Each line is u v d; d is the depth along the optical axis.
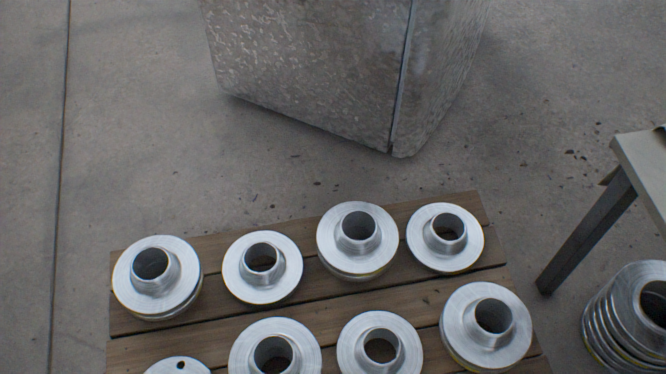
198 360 1.257
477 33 1.626
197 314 1.312
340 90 1.515
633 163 0.975
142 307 1.221
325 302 1.332
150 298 1.232
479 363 1.168
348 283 1.358
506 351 1.182
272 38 1.471
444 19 1.229
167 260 1.292
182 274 1.262
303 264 1.382
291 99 1.640
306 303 1.353
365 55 1.373
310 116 1.665
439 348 1.279
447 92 1.595
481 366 1.166
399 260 1.392
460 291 1.251
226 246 1.404
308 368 1.158
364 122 1.577
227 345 1.275
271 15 1.406
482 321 1.309
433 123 1.636
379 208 1.359
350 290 1.349
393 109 1.492
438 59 1.339
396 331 1.273
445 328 1.206
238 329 1.295
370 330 1.226
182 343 1.276
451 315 1.222
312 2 1.314
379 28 1.288
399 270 1.378
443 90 1.536
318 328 1.299
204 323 1.301
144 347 1.270
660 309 1.355
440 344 1.284
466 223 1.421
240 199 1.600
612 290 1.272
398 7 1.219
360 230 1.378
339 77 1.476
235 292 1.316
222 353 1.266
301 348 1.179
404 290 1.351
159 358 1.258
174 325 1.305
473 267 1.385
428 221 1.416
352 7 1.274
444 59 1.381
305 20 1.369
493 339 1.162
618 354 1.297
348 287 1.353
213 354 1.264
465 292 1.250
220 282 1.355
